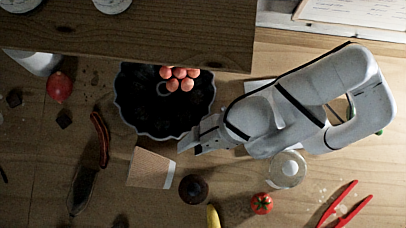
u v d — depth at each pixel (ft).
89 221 5.331
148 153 5.220
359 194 5.512
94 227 5.325
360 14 4.677
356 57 3.844
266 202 5.301
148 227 5.354
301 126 3.922
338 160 5.551
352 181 5.528
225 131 4.158
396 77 5.710
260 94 5.538
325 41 5.428
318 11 4.711
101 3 3.425
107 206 5.361
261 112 3.991
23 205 5.317
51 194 5.348
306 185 5.497
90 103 5.498
